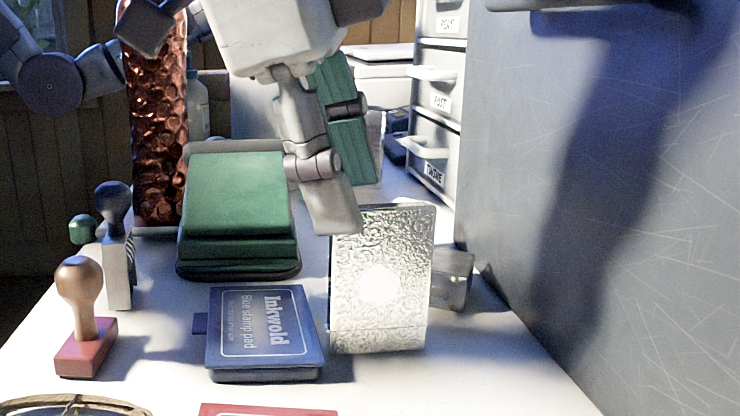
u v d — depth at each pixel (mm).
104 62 854
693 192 221
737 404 203
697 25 216
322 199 282
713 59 209
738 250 201
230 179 501
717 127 208
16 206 2226
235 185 493
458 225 504
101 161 2135
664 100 236
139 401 323
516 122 378
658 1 237
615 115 270
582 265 303
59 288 340
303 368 329
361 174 328
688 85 222
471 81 460
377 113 682
